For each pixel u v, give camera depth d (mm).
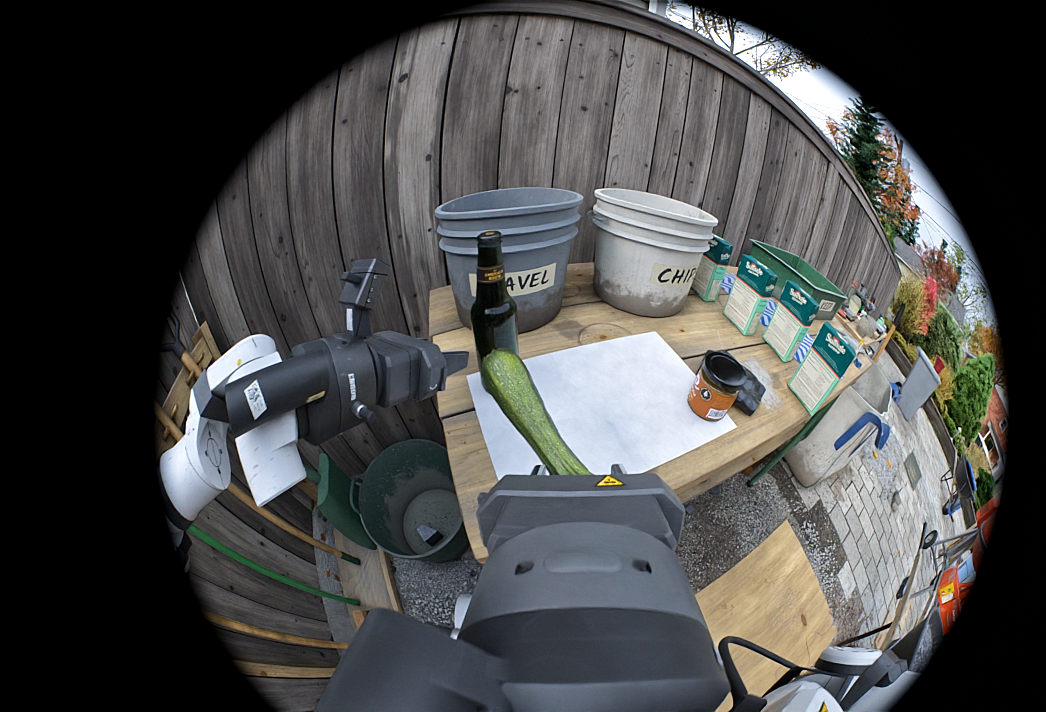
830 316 819
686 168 605
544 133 432
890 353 3088
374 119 189
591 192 623
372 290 182
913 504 1130
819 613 794
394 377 228
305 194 232
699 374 410
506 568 84
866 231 984
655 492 159
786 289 494
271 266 296
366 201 378
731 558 1046
